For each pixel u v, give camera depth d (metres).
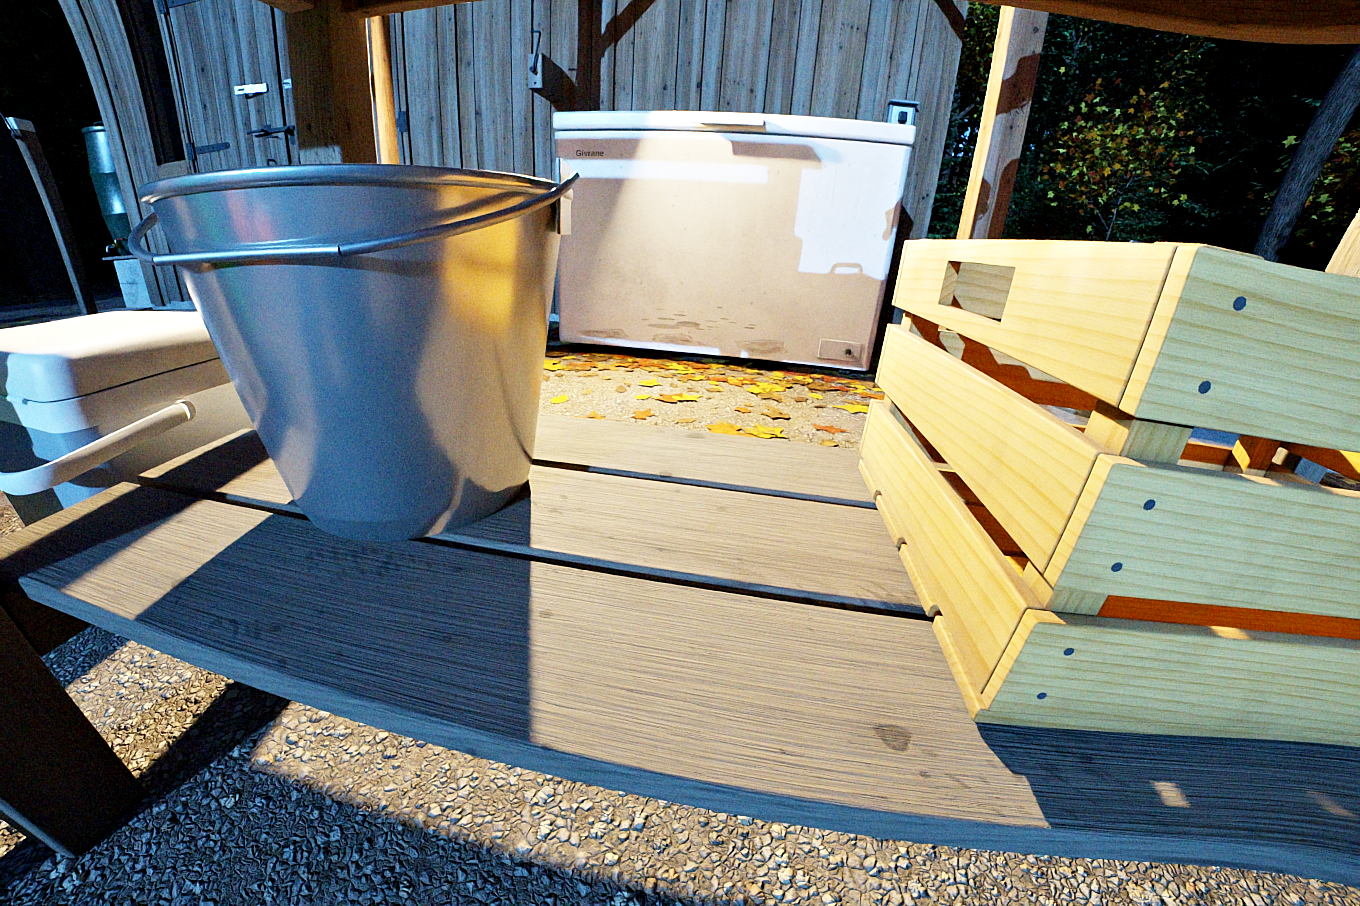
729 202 1.596
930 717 0.218
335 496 0.292
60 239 2.080
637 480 0.423
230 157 2.463
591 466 0.444
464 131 2.238
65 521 0.307
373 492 0.292
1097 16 0.346
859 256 1.597
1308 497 0.138
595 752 0.197
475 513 0.343
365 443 0.272
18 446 0.464
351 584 0.278
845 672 0.242
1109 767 0.192
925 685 0.236
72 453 0.418
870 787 0.187
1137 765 0.192
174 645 0.227
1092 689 0.187
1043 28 0.950
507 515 0.360
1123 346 0.144
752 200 1.581
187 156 2.478
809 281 1.663
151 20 2.505
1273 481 0.143
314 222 0.202
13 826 0.291
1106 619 0.179
